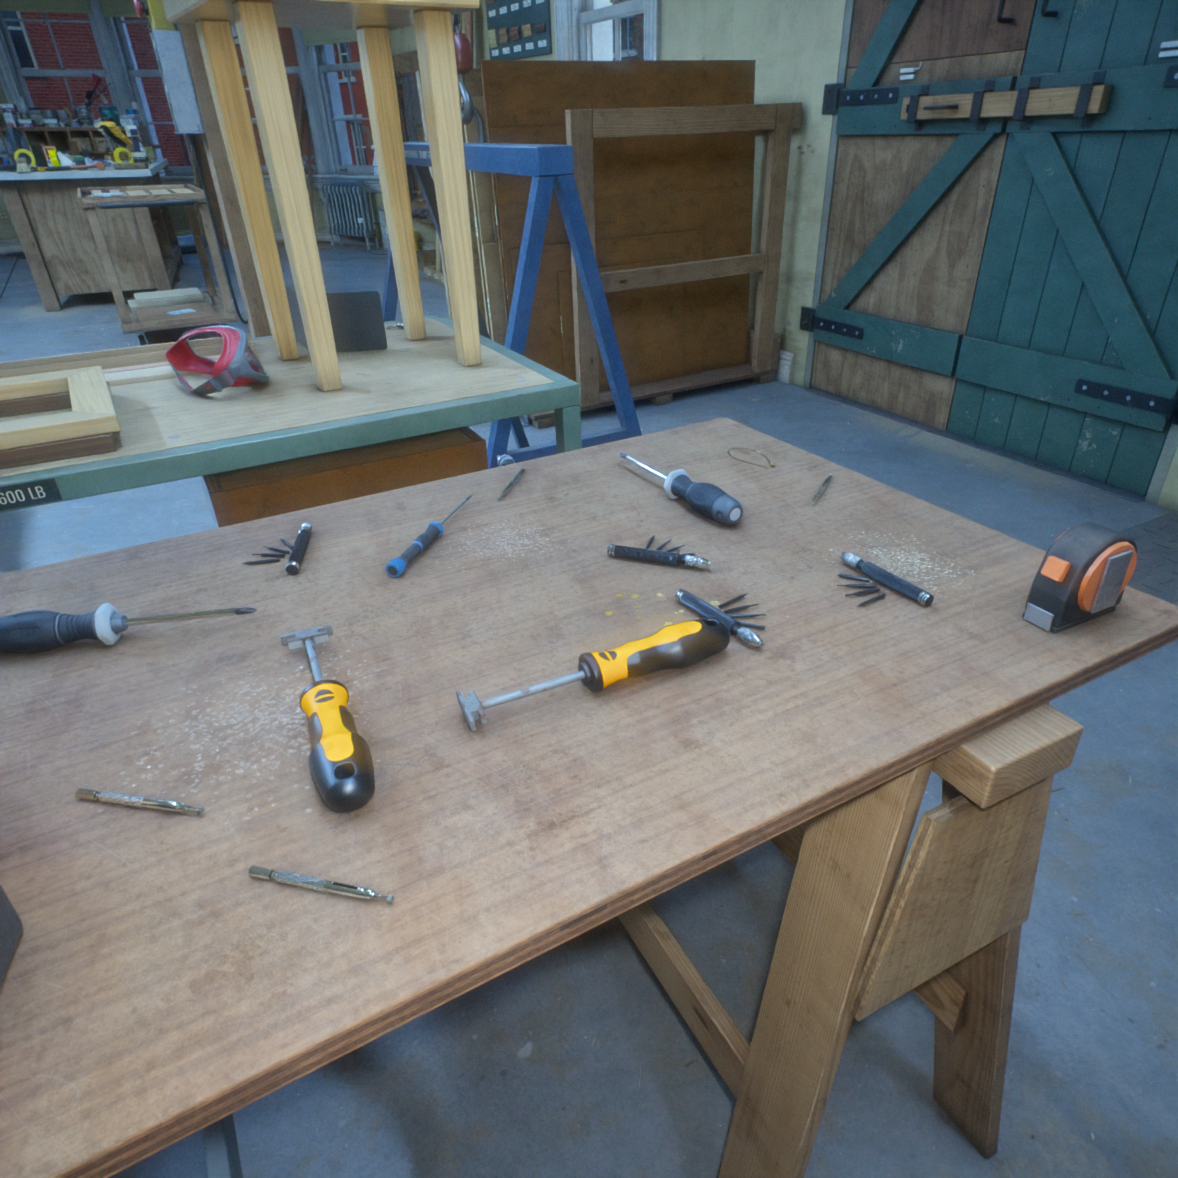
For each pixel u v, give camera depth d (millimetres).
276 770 520
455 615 679
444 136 1042
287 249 1020
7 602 719
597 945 1244
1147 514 2489
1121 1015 1134
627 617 668
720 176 3501
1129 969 1192
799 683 584
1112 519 2467
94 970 401
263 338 1387
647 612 674
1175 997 1155
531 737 541
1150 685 1763
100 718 573
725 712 558
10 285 6828
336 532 826
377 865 451
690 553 756
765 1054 752
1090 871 1343
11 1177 325
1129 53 2307
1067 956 1211
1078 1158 985
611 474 941
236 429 966
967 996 861
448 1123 1033
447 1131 1025
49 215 5586
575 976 1200
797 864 683
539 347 3387
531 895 430
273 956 404
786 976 712
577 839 463
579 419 1126
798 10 3246
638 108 2993
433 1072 1087
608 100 3157
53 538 2562
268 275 1188
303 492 1155
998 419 2940
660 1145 1004
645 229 3423
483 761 522
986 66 2661
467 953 402
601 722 552
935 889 613
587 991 1179
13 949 408
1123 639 621
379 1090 1070
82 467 869
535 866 447
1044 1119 1021
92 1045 369
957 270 2932
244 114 1094
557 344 3421
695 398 3664
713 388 3790
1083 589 612
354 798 469
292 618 682
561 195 1587
